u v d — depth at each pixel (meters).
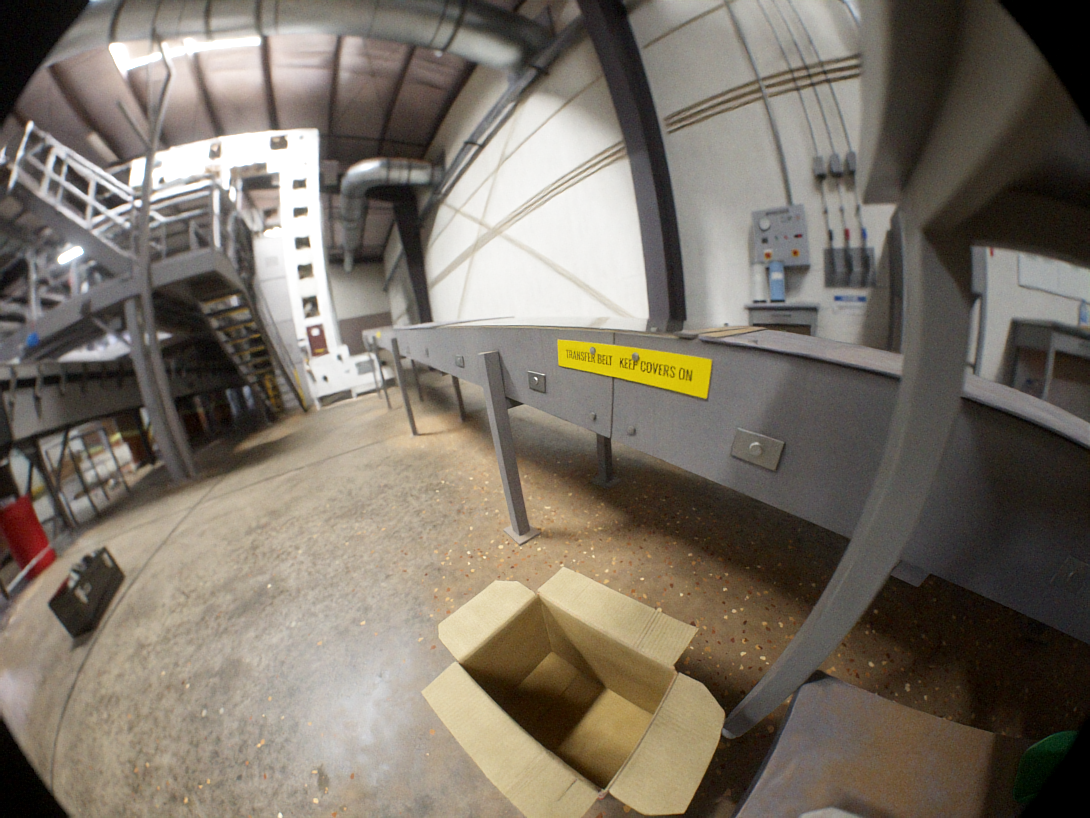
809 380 0.260
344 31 1.220
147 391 1.456
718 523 0.900
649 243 2.412
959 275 0.059
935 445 0.095
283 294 5.275
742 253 2.090
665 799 0.146
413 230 8.080
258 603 0.647
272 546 0.969
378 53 2.602
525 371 0.744
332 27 1.078
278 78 2.121
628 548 0.881
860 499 0.229
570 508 1.153
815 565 0.600
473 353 0.975
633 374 0.475
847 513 0.245
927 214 0.056
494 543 0.992
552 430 2.105
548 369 0.664
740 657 0.447
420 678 0.501
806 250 1.538
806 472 0.285
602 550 0.893
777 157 1.456
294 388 5.001
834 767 0.088
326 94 3.163
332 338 5.251
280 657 0.479
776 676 0.222
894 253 1.040
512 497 0.951
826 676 0.186
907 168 0.057
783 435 0.303
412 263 8.613
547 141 3.253
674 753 0.196
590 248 3.468
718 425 0.378
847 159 0.988
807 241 1.503
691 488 1.143
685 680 0.285
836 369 0.231
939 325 0.080
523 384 0.771
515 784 0.179
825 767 0.094
